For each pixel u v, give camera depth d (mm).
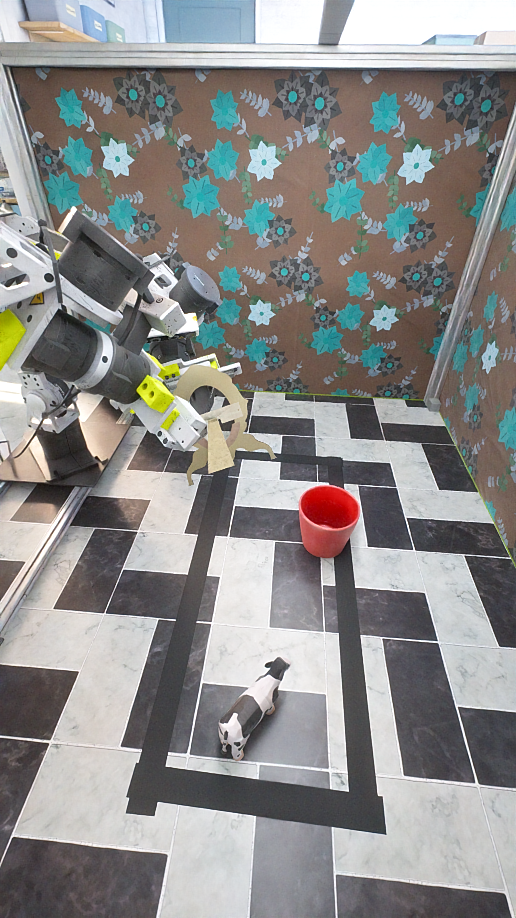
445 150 808
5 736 504
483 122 778
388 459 948
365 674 568
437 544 752
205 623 624
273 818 447
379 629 620
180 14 3373
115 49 734
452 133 791
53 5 1863
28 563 681
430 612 644
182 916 390
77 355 352
